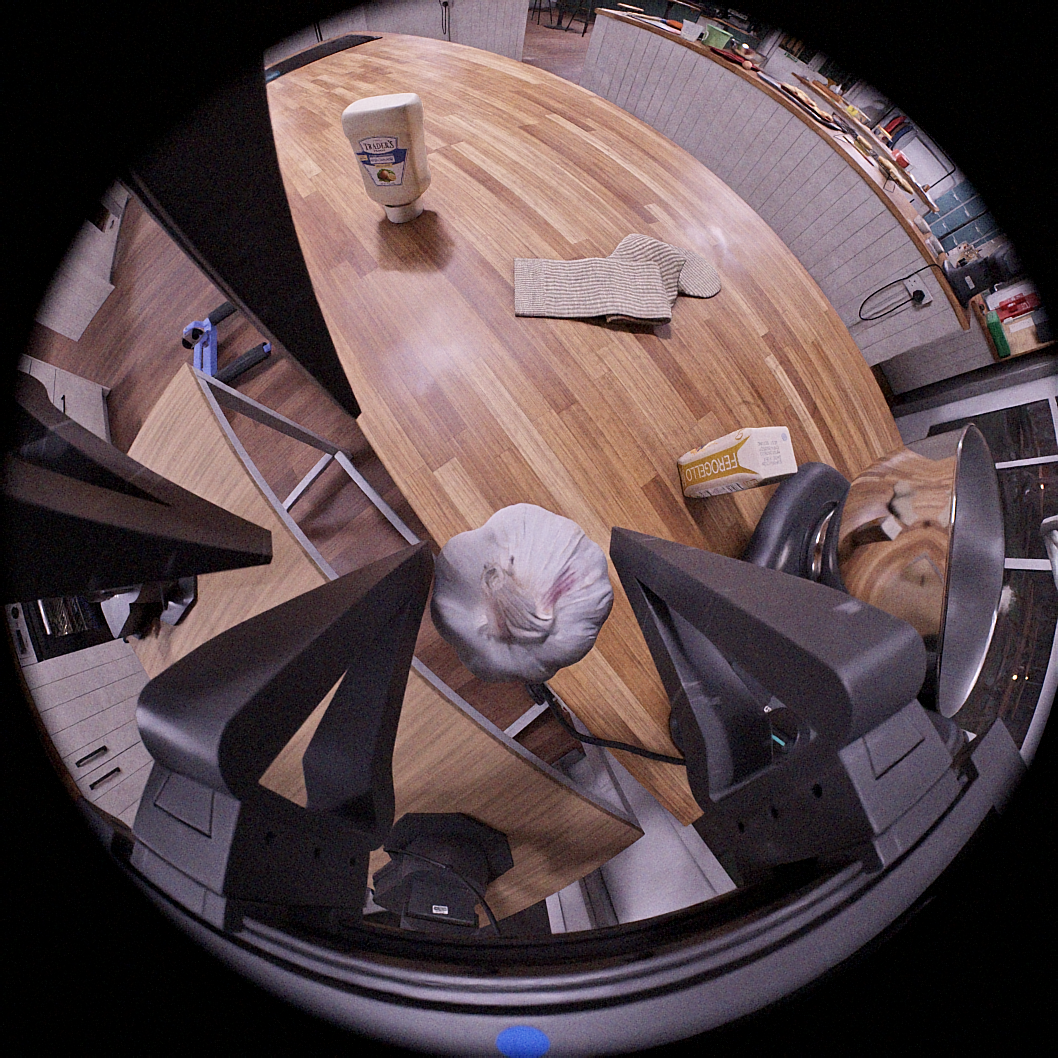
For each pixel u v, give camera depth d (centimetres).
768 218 104.1
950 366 99.1
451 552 8.5
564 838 39.8
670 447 29.0
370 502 112.9
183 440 34.2
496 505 27.1
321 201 25.1
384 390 26.1
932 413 115.4
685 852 57.6
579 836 40.1
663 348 29.3
